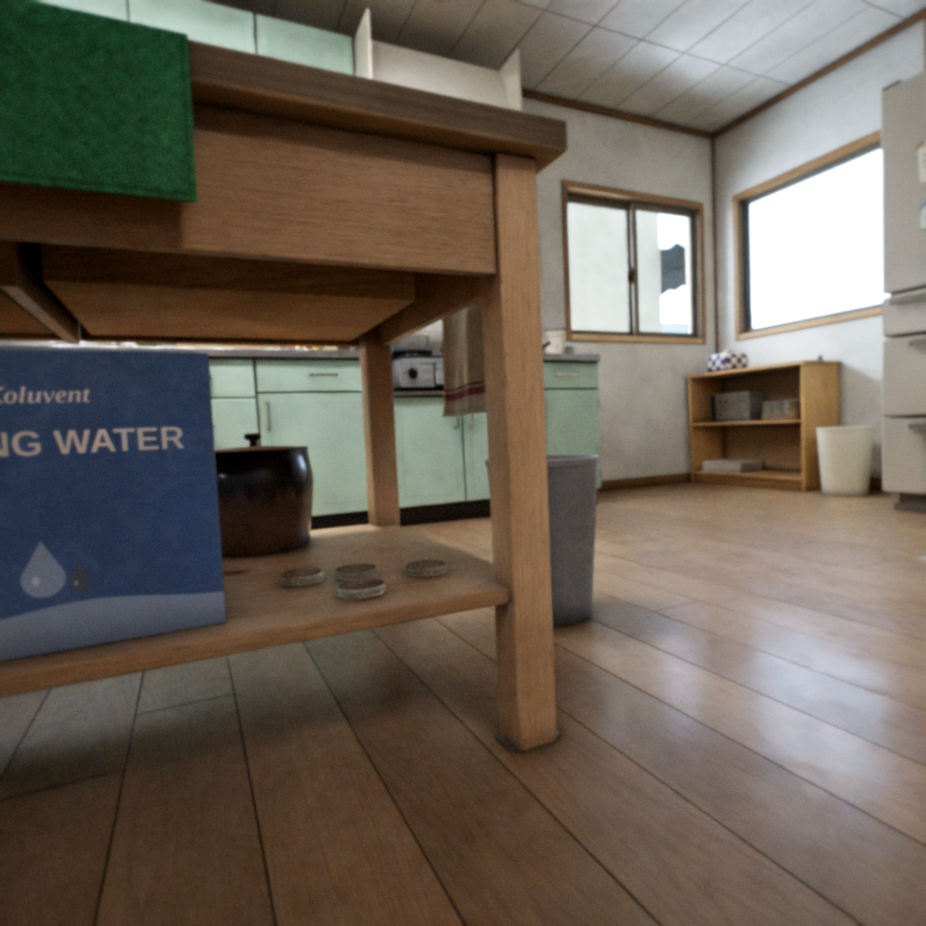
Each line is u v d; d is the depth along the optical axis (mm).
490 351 822
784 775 741
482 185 777
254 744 874
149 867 630
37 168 533
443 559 1009
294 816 704
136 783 787
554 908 553
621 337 4006
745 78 3613
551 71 3455
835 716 880
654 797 709
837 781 724
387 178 723
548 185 3737
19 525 616
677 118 4054
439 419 2866
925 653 1094
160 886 602
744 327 4220
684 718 894
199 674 1147
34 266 848
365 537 1260
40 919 566
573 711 932
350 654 1217
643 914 541
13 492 613
